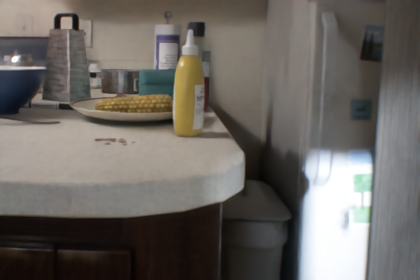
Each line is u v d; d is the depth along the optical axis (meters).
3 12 2.243
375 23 1.406
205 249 0.652
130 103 1.009
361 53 1.416
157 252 0.599
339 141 1.447
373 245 0.500
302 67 1.519
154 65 2.088
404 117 0.440
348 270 1.485
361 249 1.475
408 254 0.427
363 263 1.479
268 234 1.518
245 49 2.179
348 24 1.411
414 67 0.423
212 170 0.610
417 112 0.417
